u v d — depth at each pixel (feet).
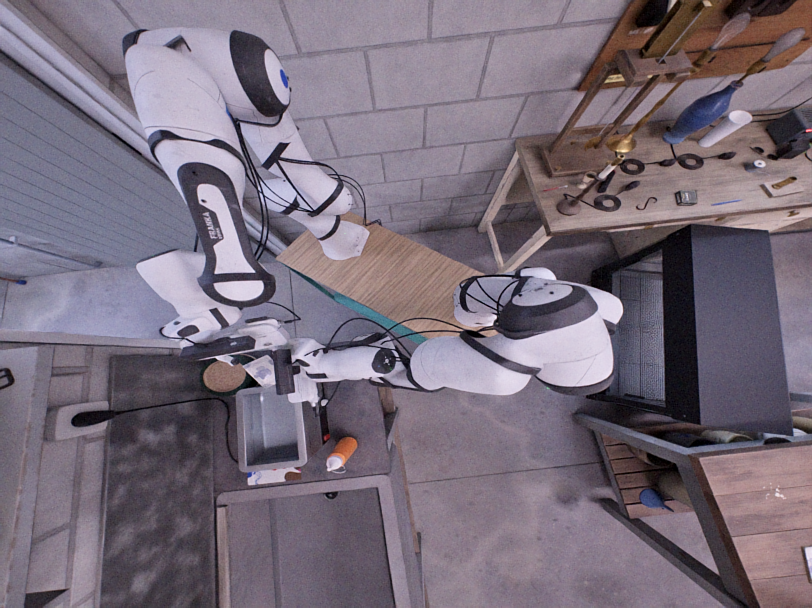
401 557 2.515
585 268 6.085
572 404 5.420
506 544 4.894
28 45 2.042
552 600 4.683
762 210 3.505
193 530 2.390
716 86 3.351
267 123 1.551
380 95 2.986
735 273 3.671
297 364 1.909
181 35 1.056
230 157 1.181
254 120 1.516
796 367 5.467
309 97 2.921
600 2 2.377
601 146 3.550
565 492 5.062
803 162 3.598
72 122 2.551
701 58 2.648
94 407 1.760
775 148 3.661
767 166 3.599
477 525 4.976
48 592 1.321
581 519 4.953
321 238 2.834
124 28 2.195
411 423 5.421
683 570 3.478
